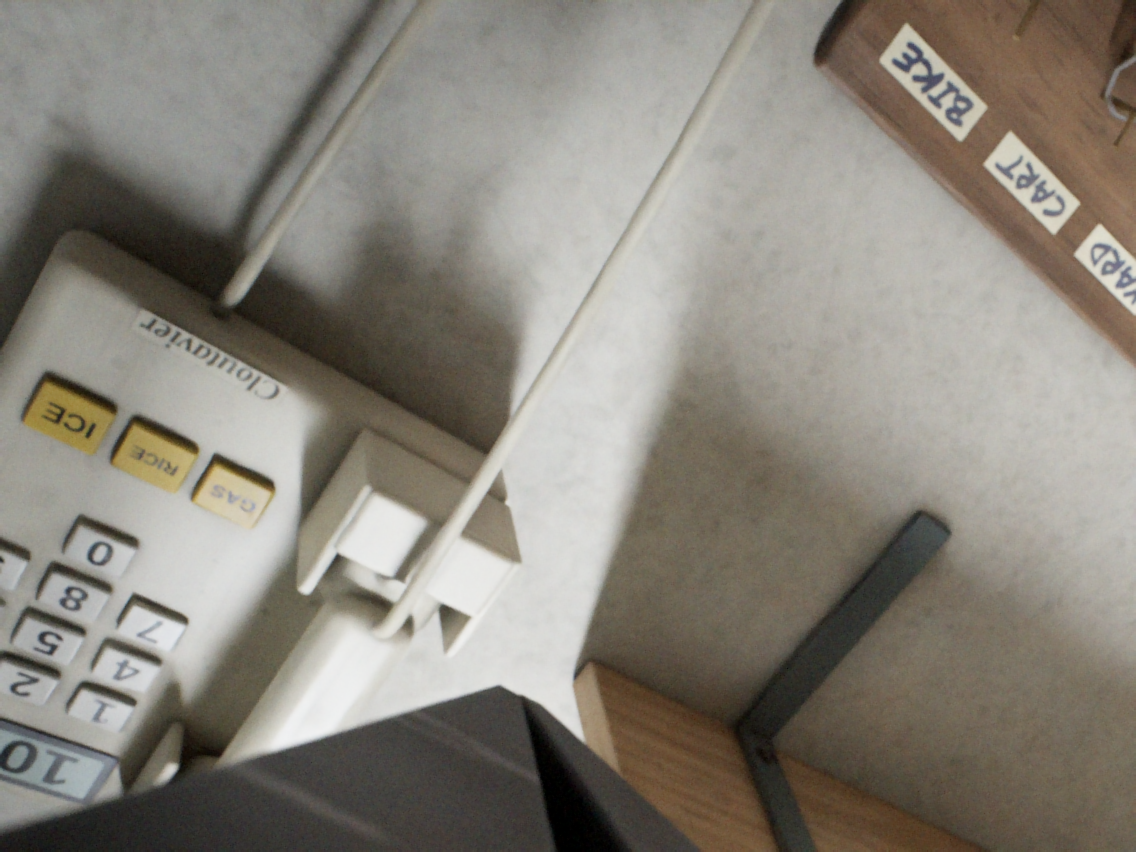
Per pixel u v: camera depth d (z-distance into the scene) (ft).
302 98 1.438
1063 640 2.332
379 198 1.526
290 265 1.541
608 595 1.971
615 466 1.839
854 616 2.118
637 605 1.999
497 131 1.520
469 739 0.207
